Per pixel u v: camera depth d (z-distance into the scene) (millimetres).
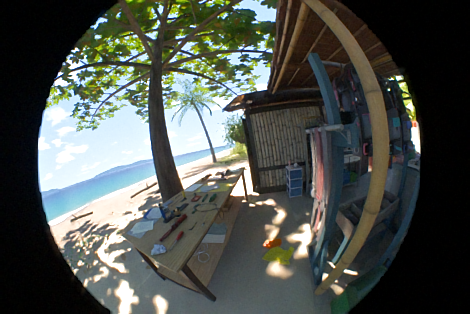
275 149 2501
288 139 2397
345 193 1533
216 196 1247
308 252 824
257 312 348
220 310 408
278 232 1372
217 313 373
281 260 892
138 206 3029
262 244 1234
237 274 844
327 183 491
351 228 457
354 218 565
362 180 1560
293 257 874
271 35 1648
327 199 521
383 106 108
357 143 289
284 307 325
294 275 640
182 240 595
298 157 2377
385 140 132
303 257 814
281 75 1235
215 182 1770
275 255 968
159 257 427
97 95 1554
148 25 1609
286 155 2453
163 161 2029
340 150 478
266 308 371
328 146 490
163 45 1943
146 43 1092
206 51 3041
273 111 2358
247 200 2548
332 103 444
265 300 462
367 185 1297
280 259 910
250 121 2526
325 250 529
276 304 385
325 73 410
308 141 2041
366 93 159
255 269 870
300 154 2376
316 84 1790
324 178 525
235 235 1524
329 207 582
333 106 446
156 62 1737
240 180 4134
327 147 465
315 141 651
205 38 3119
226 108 2284
